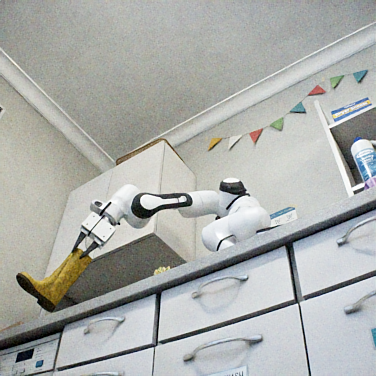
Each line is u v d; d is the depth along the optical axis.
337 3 2.185
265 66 2.480
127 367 0.978
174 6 2.234
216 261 1.005
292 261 0.927
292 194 1.919
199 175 2.442
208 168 2.434
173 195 1.666
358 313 0.738
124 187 1.685
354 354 0.693
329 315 0.771
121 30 2.334
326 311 0.780
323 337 0.749
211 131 2.670
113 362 1.015
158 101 2.666
